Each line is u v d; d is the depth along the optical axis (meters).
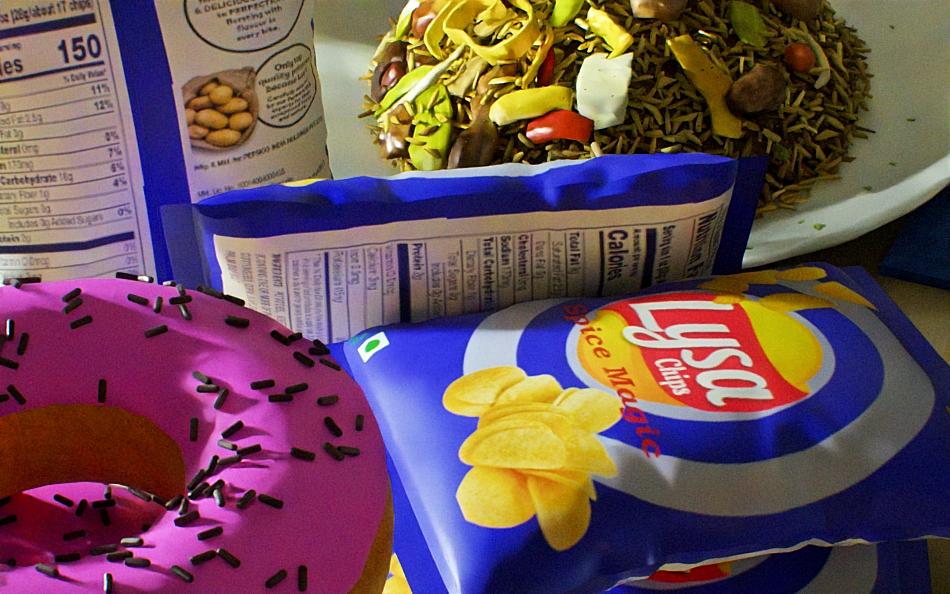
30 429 0.379
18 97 0.651
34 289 0.388
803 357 0.581
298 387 0.366
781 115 0.790
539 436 0.556
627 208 0.613
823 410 0.563
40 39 0.648
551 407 0.565
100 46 0.653
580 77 0.771
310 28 0.693
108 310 0.383
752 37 0.801
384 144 0.802
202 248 0.616
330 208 0.608
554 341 0.590
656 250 0.622
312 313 0.629
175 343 0.377
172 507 0.349
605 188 0.612
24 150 0.659
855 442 0.557
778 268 0.634
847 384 0.573
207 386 0.368
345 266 0.614
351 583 0.345
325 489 0.350
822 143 0.798
